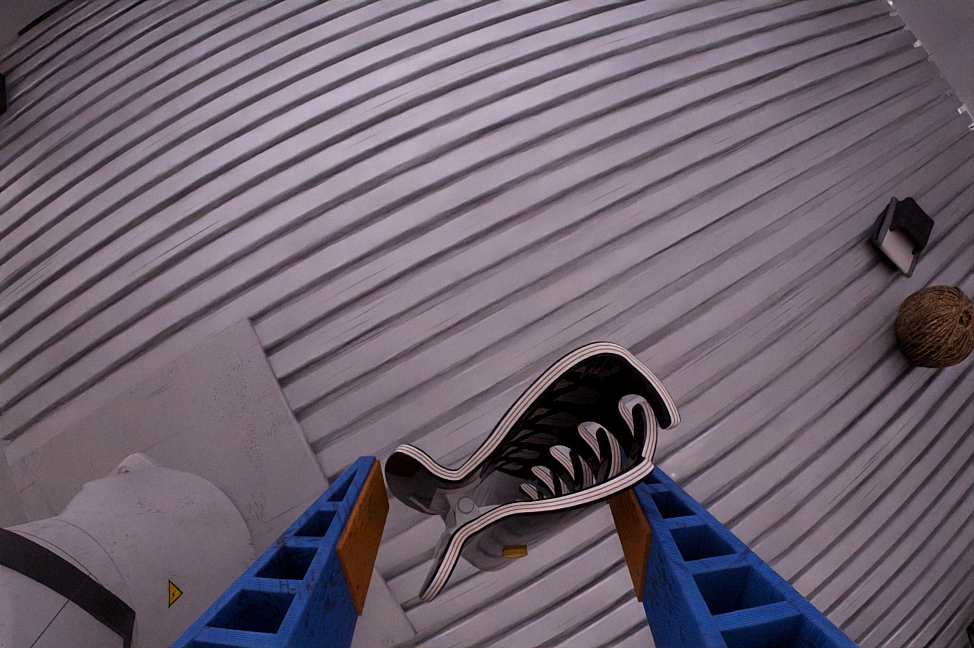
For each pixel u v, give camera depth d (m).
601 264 0.418
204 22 0.433
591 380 0.090
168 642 0.243
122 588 0.206
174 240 0.393
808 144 0.477
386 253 0.406
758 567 0.066
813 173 0.471
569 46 0.470
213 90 0.420
